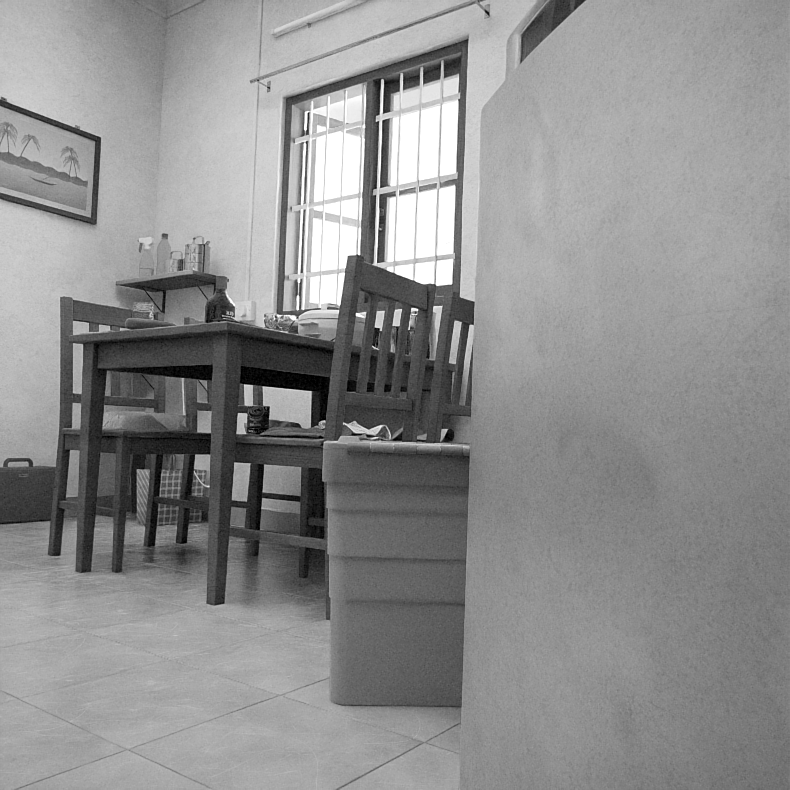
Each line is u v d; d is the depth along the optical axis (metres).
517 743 0.751
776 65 0.506
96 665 1.463
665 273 0.585
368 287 1.968
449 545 1.307
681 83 0.580
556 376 0.715
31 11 3.648
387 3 3.316
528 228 0.784
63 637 1.646
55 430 3.750
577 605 0.664
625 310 0.625
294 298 3.691
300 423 3.472
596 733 0.631
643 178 0.613
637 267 0.614
